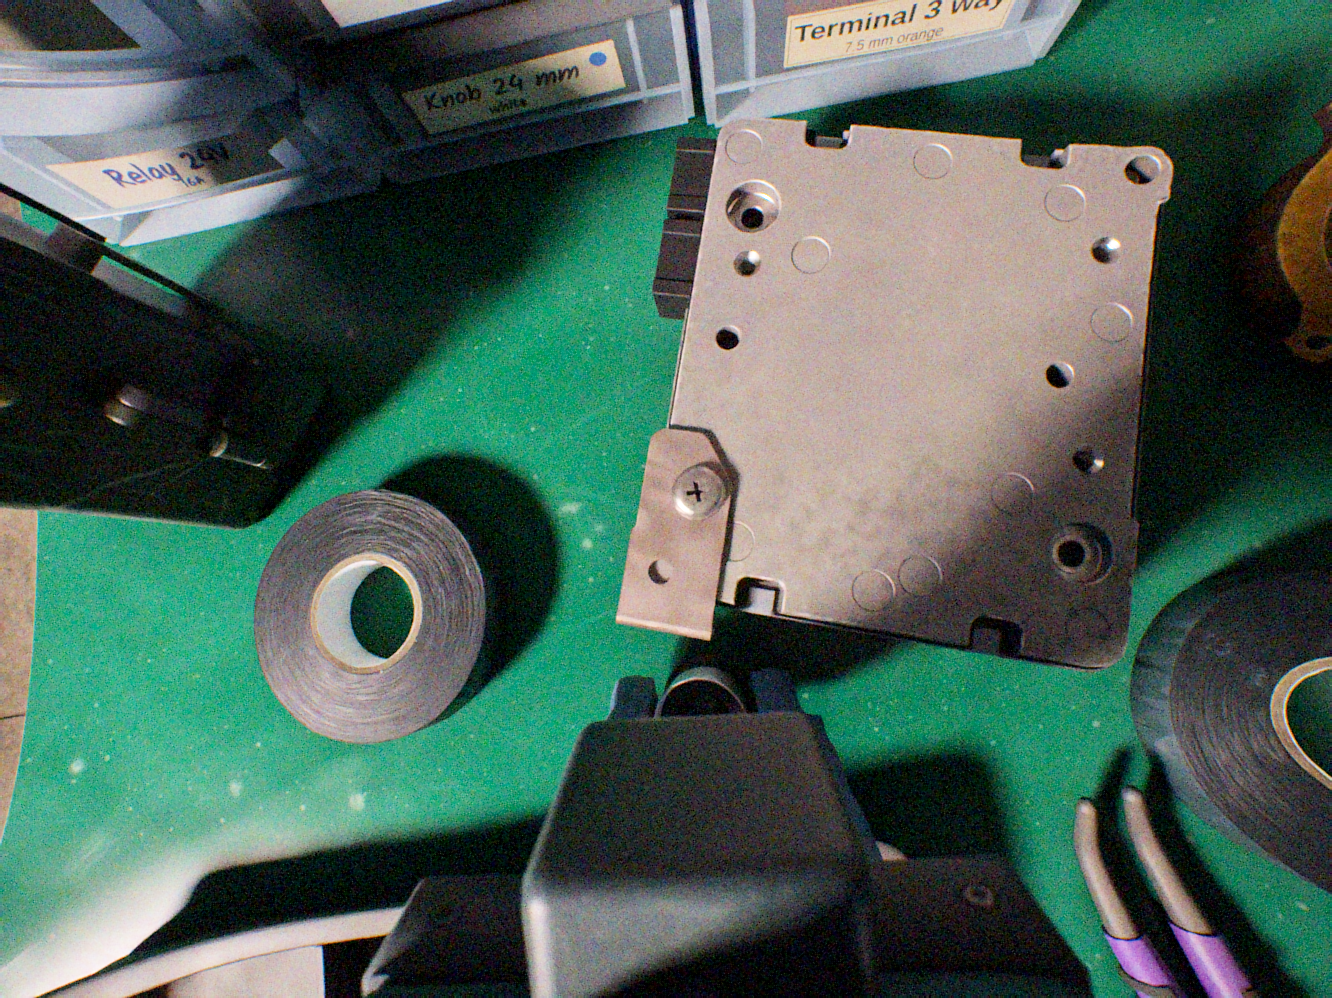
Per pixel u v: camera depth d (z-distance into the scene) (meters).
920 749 0.209
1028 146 0.229
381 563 0.219
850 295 0.178
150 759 0.242
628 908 0.061
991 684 0.209
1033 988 0.072
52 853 0.242
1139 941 0.187
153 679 0.246
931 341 0.174
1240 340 0.212
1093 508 0.164
